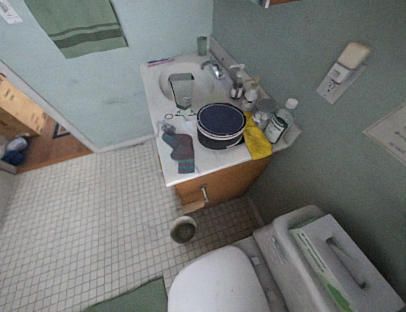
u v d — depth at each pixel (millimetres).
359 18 339
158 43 1010
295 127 574
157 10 876
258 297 679
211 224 1237
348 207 489
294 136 591
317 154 541
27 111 1770
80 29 778
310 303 482
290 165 691
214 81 909
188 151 635
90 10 737
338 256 417
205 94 1027
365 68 351
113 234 1233
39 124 1880
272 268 715
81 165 1608
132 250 1166
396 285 423
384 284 382
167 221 1266
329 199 548
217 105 636
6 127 1659
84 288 1057
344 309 400
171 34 992
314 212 557
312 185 603
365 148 399
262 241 734
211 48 1095
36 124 1837
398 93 316
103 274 1094
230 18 805
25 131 1763
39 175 1567
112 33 829
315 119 510
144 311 972
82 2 707
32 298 1042
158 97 851
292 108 496
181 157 612
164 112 782
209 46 1118
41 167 1615
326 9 393
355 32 353
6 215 1360
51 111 1137
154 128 724
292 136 601
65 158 1663
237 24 763
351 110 405
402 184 351
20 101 1719
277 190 851
